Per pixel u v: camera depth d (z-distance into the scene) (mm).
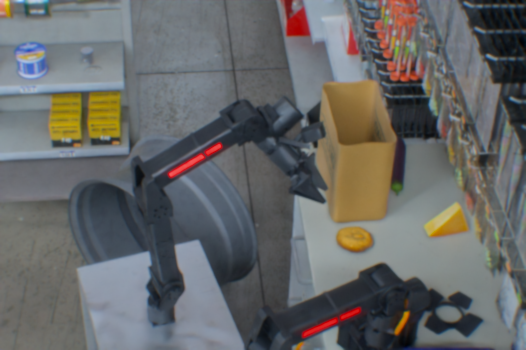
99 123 3668
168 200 2151
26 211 3957
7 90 3516
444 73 2323
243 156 4213
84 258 3611
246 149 4245
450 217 2641
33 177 3904
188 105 4449
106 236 3628
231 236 3339
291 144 2195
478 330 2455
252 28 4883
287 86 4560
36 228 3892
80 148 3722
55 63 3609
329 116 2654
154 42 4785
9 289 3668
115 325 2412
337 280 2563
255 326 1878
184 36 4825
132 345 2370
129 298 2473
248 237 3387
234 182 4098
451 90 2272
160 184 2136
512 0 2158
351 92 2746
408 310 1968
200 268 2548
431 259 2621
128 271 2536
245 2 5044
